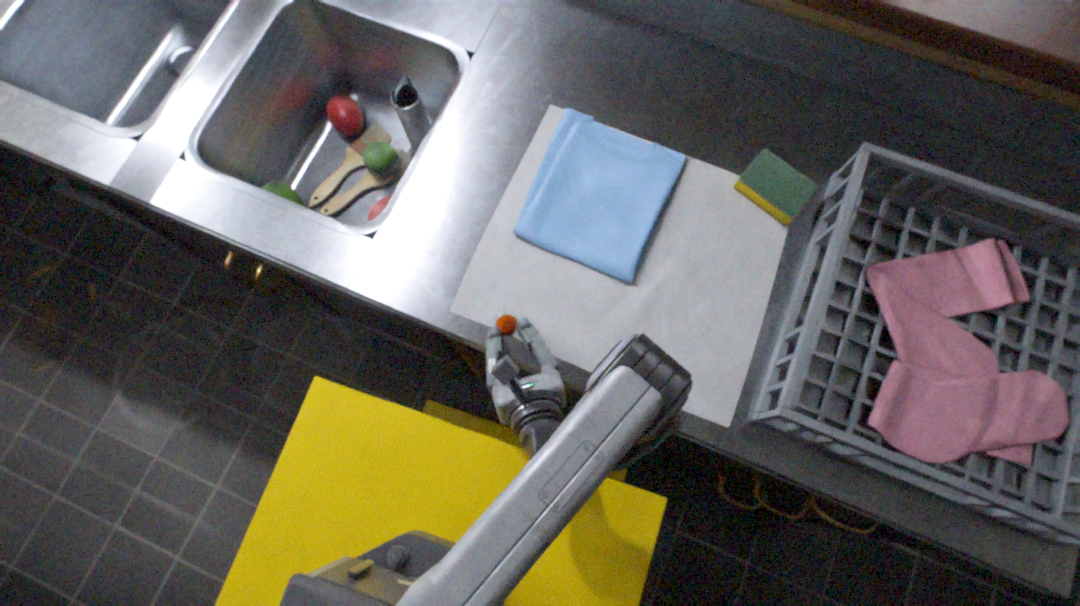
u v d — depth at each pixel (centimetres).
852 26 81.0
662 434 44.2
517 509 38.1
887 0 71.7
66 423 169.7
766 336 81.3
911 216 84.1
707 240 85.1
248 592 71.9
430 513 73.9
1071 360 79.7
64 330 177.4
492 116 91.2
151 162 90.2
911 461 67.0
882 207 84.6
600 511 73.6
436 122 91.0
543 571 71.9
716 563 156.9
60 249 184.3
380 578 60.2
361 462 75.7
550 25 95.5
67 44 107.9
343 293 112.8
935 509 75.0
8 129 92.2
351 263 85.2
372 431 76.7
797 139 89.2
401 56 102.7
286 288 146.3
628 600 70.9
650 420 41.2
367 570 61.3
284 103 106.9
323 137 117.8
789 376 70.2
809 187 82.6
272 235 86.6
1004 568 73.0
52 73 107.4
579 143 88.6
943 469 76.2
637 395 41.3
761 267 83.9
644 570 71.7
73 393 172.0
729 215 86.1
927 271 81.7
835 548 157.4
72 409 170.8
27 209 188.2
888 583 154.8
